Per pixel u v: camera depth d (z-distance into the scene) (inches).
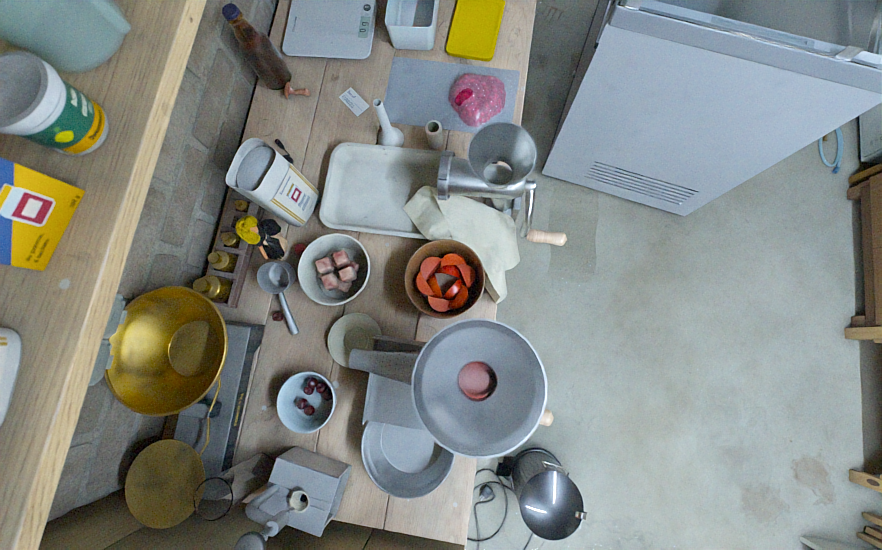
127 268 25.64
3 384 12.41
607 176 63.31
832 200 63.93
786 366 59.53
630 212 65.28
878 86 31.41
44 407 12.61
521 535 57.04
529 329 62.52
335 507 28.09
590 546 56.32
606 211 65.53
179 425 28.04
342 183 32.96
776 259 62.61
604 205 65.74
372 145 32.10
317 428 27.56
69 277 13.40
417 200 31.70
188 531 25.44
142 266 26.77
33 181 12.38
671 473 57.57
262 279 30.47
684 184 53.79
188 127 29.25
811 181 64.71
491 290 28.79
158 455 25.30
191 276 31.52
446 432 19.76
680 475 57.45
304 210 31.15
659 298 62.40
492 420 20.59
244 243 31.49
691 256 63.39
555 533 46.99
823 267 62.00
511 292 63.78
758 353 60.08
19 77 12.15
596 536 56.52
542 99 70.00
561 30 72.45
